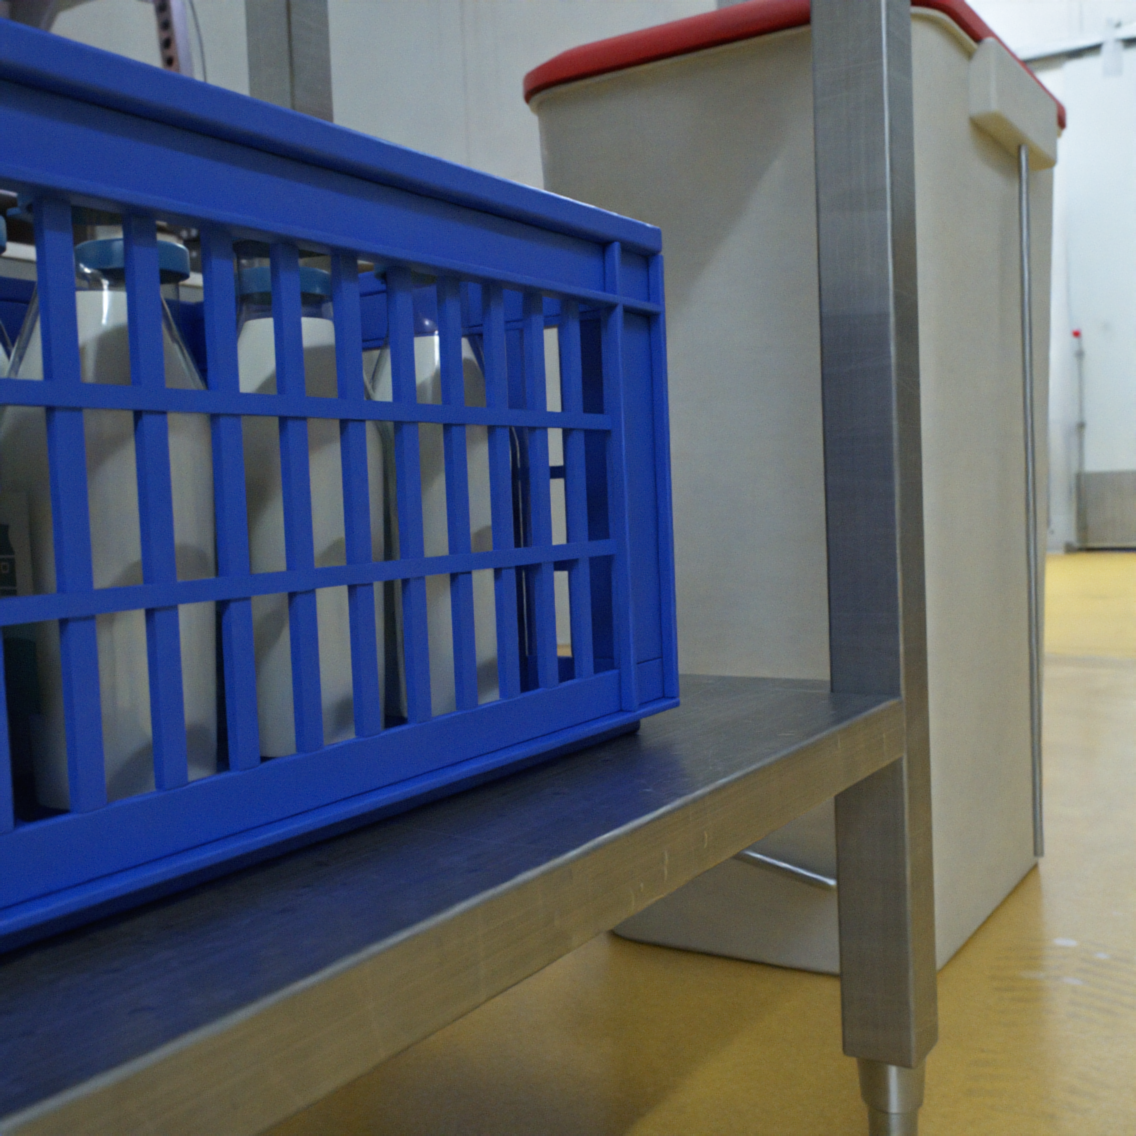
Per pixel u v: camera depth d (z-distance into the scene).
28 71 0.307
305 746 0.393
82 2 2.672
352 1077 0.303
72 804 0.327
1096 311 5.732
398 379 0.432
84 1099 0.241
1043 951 0.957
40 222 0.318
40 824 0.316
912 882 0.654
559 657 0.605
